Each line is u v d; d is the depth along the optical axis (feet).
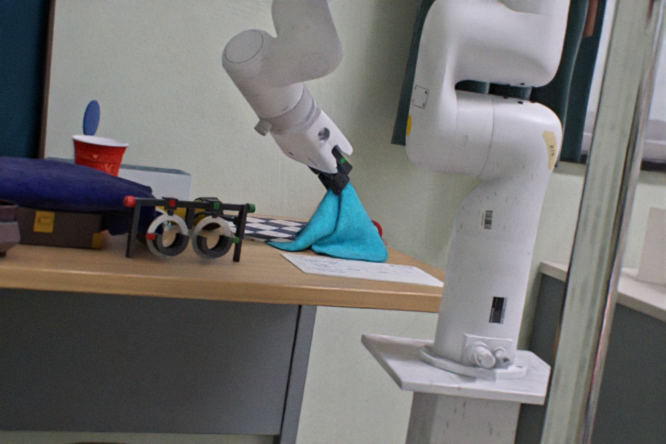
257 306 7.998
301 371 8.162
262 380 8.091
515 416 5.707
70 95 7.489
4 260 5.727
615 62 2.917
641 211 9.092
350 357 8.432
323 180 7.049
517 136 5.546
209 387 7.967
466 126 5.518
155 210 6.431
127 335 7.719
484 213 5.600
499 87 8.143
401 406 8.632
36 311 7.493
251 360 8.041
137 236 6.484
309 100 6.628
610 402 8.175
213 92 7.803
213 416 8.008
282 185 8.064
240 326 7.977
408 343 6.028
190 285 5.941
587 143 8.957
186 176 7.456
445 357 5.707
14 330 7.463
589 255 2.956
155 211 6.422
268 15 7.852
